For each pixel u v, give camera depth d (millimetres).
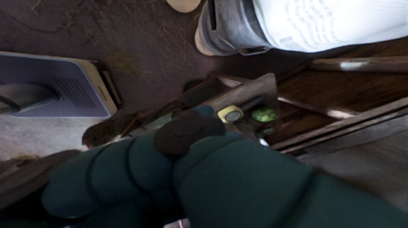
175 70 927
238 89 401
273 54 976
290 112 808
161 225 70
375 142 431
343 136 486
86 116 818
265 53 958
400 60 637
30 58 534
